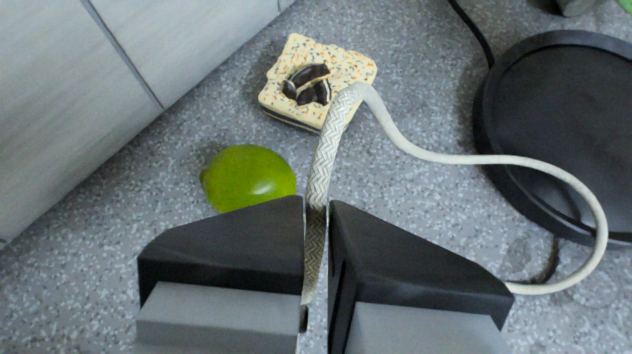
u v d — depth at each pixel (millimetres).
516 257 278
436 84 335
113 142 288
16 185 242
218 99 324
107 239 276
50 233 276
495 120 301
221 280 56
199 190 292
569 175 267
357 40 352
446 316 58
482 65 344
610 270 276
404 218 287
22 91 206
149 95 291
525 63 323
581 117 304
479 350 52
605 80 319
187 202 288
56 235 276
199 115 317
